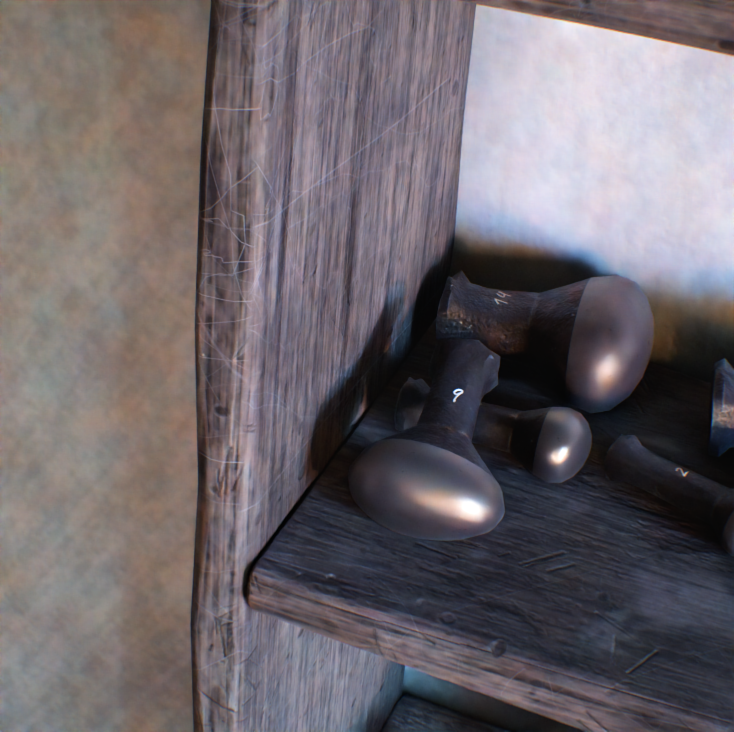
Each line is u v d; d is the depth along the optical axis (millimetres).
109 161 905
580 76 783
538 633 645
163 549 1024
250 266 589
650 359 839
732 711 618
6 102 912
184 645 1056
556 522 708
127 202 913
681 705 620
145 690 1090
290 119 581
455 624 644
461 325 789
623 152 792
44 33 882
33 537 1062
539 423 717
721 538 692
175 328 941
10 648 1122
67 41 879
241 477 636
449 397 701
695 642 651
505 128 810
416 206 760
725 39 473
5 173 935
